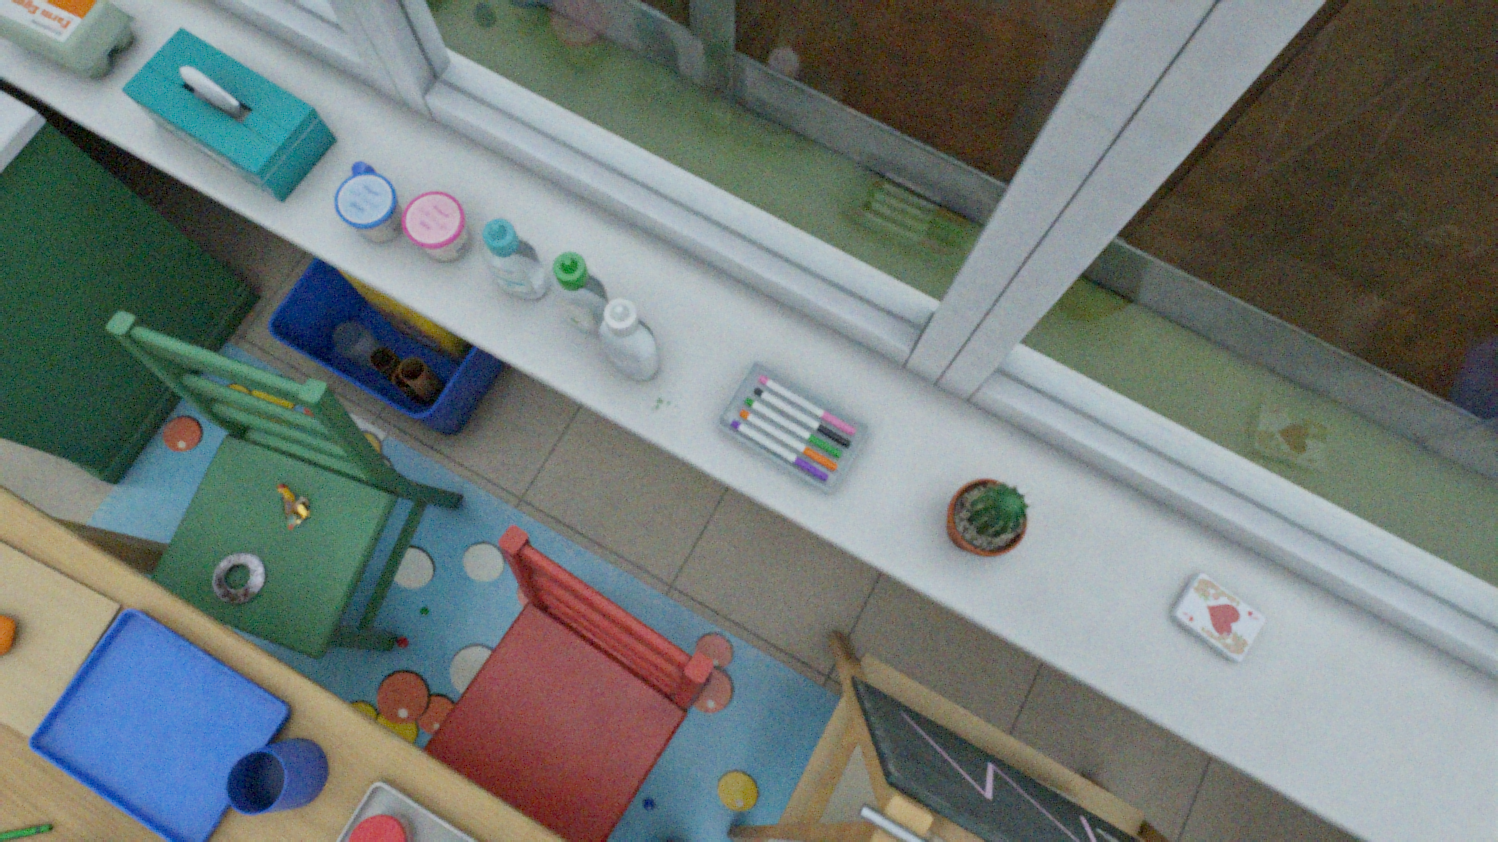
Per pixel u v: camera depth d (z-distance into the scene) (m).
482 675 1.317
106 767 1.039
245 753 0.964
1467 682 1.056
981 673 1.630
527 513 1.695
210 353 1.111
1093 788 1.316
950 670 1.630
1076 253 0.751
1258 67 0.513
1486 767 1.031
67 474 1.700
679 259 1.186
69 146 1.290
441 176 1.213
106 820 1.027
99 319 1.487
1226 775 1.589
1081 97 0.600
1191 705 1.044
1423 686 1.054
